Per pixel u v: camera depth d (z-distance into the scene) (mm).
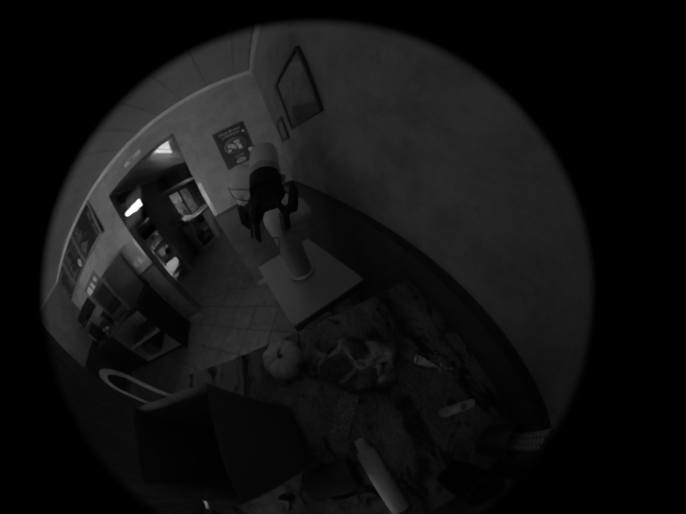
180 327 1813
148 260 1298
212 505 137
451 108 92
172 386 1426
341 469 195
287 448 221
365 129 311
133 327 1584
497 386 219
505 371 196
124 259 1101
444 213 270
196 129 729
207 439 279
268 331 1669
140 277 1343
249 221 305
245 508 153
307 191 1190
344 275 699
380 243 606
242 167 357
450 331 373
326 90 279
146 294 1354
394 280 630
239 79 494
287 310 655
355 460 244
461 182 188
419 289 489
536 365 108
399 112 187
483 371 269
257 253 1863
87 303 862
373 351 364
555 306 73
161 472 87
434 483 138
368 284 935
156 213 2147
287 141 939
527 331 139
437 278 385
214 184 1186
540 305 107
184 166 2880
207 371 477
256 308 1917
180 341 1701
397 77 106
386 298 501
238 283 2335
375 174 412
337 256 1305
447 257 321
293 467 186
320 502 175
